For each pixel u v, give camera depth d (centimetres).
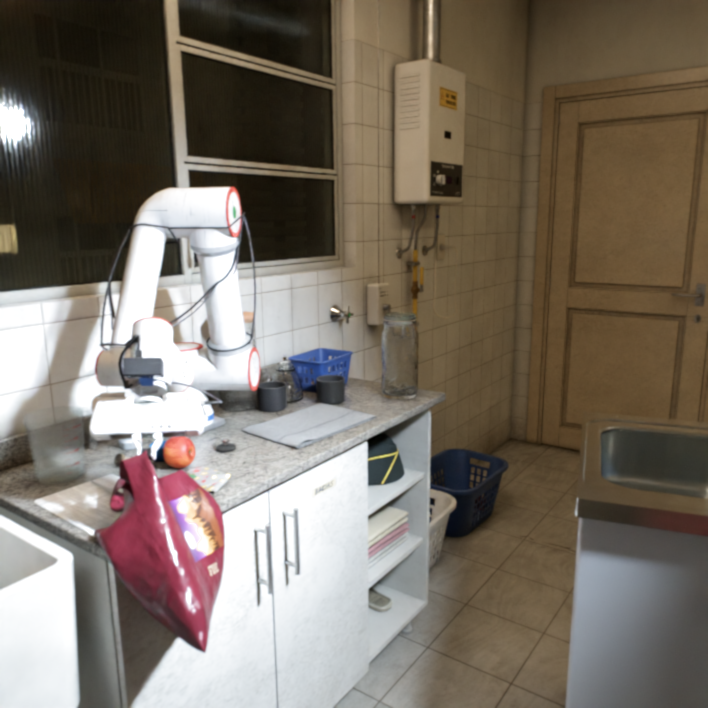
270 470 143.3
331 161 244.7
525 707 188.4
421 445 210.5
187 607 104.9
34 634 103.0
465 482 325.6
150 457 114.8
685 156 331.0
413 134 256.9
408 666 206.1
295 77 221.4
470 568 263.4
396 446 207.6
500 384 393.0
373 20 243.4
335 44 236.9
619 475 168.1
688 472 162.1
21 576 117.9
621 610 128.0
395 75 257.1
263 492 141.5
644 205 346.6
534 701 190.7
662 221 342.8
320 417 179.3
